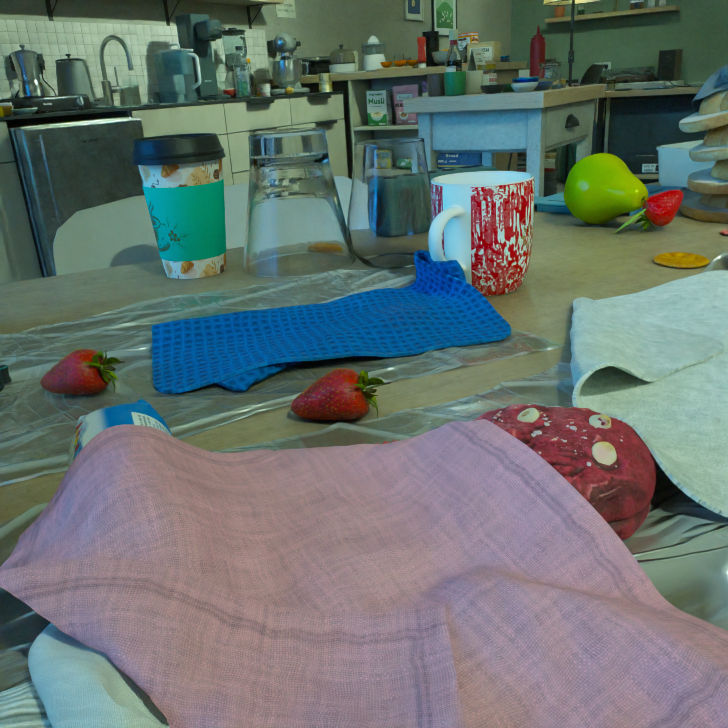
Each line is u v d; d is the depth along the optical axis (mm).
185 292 662
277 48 4190
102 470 262
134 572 219
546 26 7758
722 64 7022
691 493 275
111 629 201
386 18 5816
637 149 4586
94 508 244
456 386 422
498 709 198
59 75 3231
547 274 643
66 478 281
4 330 585
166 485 254
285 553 261
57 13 3409
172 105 3338
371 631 226
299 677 210
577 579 242
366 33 5607
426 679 205
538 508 261
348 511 284
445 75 2200
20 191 2772
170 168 661
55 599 210
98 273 758
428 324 509
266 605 232
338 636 225
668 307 528
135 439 279
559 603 220
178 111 3379
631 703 196
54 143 2785
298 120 4142
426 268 568
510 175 612
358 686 208
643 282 601
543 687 203
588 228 819
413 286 594
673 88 4093
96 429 295
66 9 3445
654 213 765
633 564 244
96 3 3577
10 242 2768
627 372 394
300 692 204
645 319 507
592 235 783
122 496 243
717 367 419
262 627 224
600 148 4658
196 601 220
